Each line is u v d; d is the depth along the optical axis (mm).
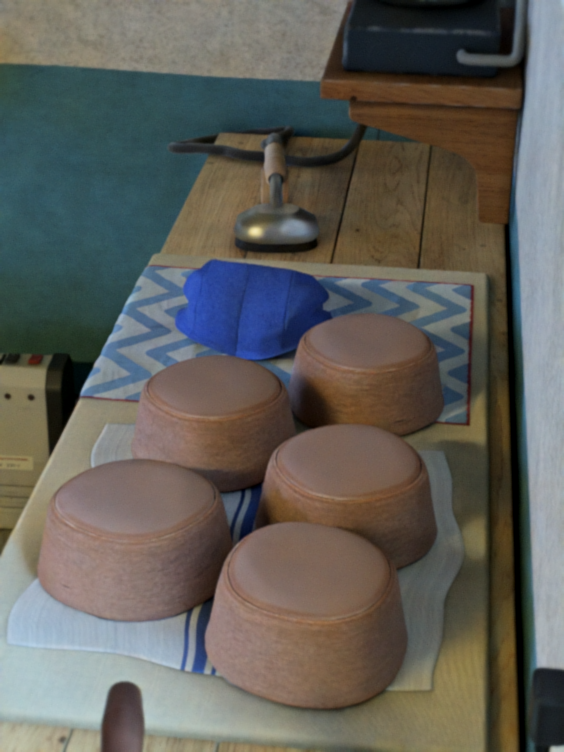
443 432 1789
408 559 1533
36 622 1447
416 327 1844
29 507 1630
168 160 2899
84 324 3077
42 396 2914
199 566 1464
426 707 1347
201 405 1650
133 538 1429
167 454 1657
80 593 1454
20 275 3045
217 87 2824
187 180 2912
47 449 2966
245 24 2765
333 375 1751
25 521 1605
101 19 2794
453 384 1895
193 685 1369
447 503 1646
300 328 1926
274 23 2758
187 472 1529
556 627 1128
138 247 2986
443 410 1834
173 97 2843
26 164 2937
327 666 1326
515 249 2187
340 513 1492
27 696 1353
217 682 1374
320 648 1320
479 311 2092
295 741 1313
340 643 1321
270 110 2831
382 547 1513
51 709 1338
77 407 1832
